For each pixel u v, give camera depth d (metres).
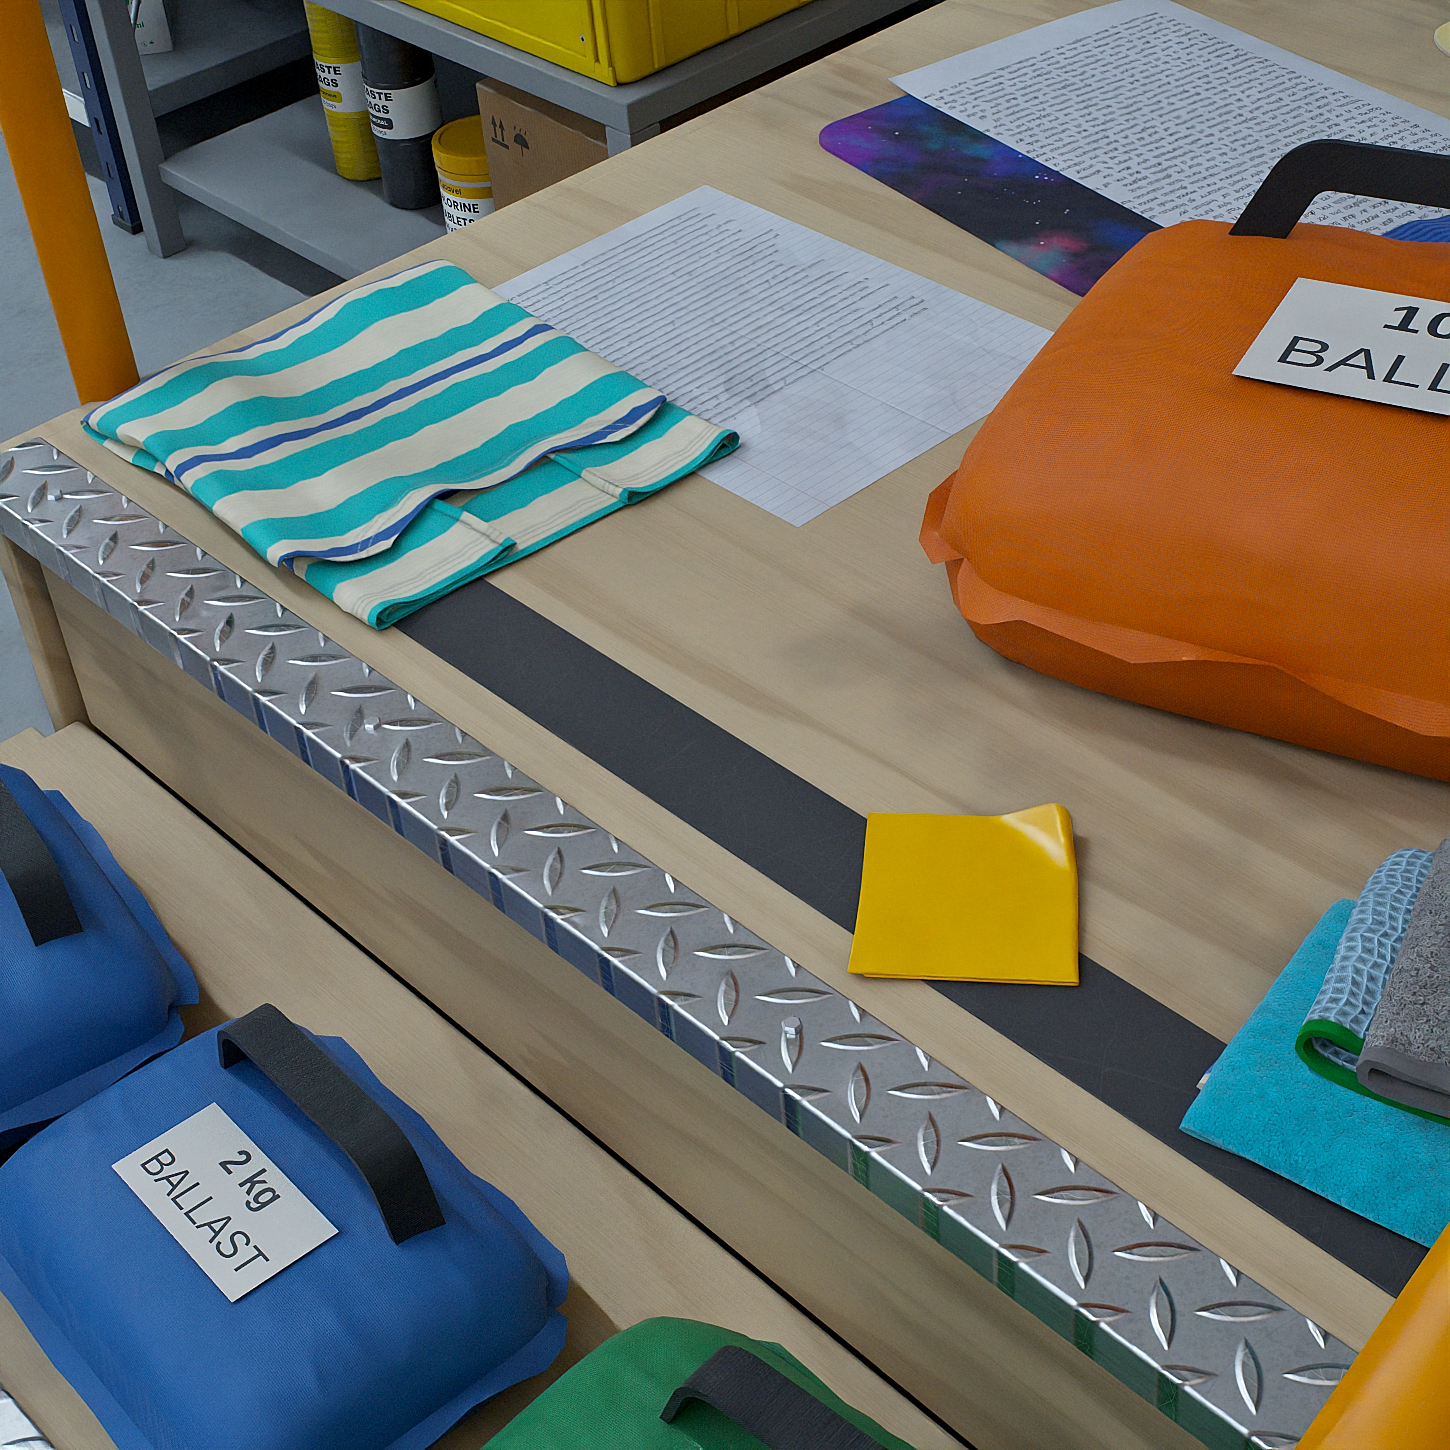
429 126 2.279
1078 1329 0.771
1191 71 1.464
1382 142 1.369
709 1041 0.875
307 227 2.316
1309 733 0.950
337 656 1.070
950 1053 0.857
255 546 1.113
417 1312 0.918
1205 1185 0.802
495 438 1.193
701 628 1.068
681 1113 0.982
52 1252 0.965
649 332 1.276
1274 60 1.467
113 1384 0.937
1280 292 1.005
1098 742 0.984
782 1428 0.782
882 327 1.260
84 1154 0.987
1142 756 0.975
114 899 1.133
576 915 0.926
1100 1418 0.838
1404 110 1.402
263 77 2.854
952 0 1.596
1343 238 1.048
